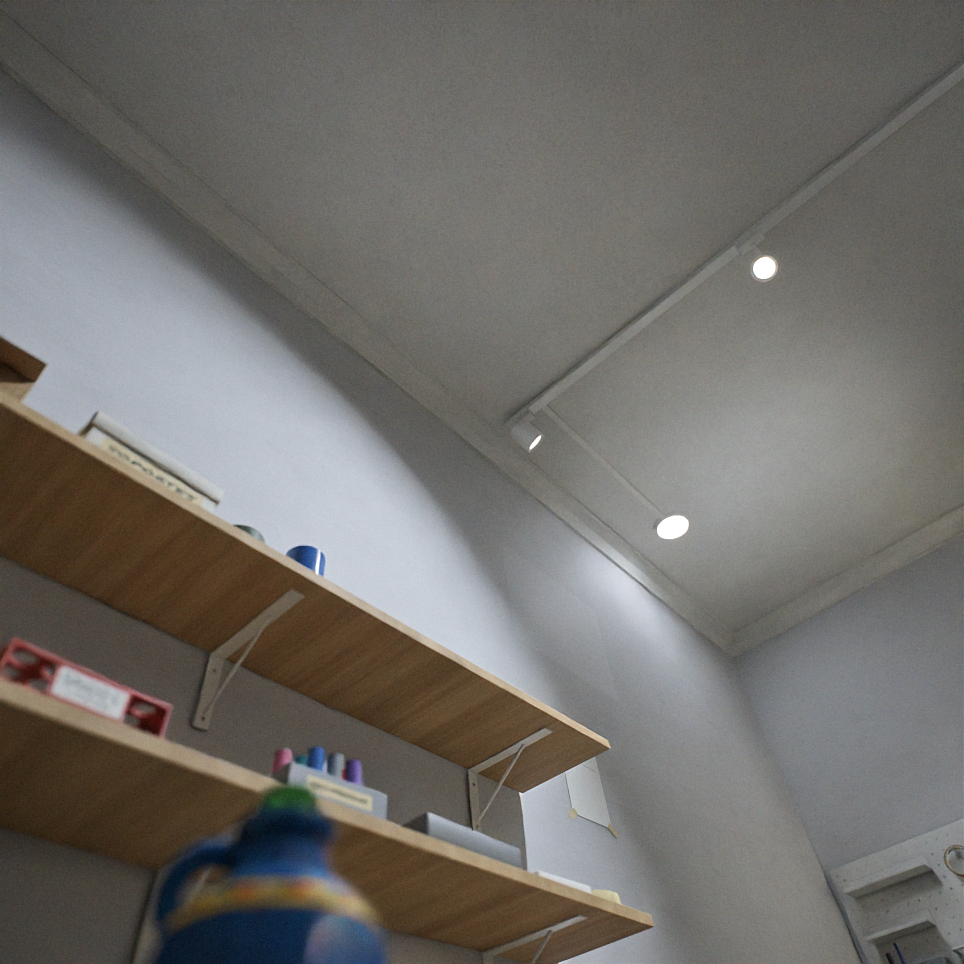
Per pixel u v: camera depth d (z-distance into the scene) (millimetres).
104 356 1201
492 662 1585
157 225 1581
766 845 2188
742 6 1590
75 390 1105
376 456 1735
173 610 939
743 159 1814
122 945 709
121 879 745
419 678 1091
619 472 2471
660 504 2592
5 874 669
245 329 1611
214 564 891
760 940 1783
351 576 1373
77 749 605
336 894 327
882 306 2137
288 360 1679
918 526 2812
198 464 1225
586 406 2274
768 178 1852
